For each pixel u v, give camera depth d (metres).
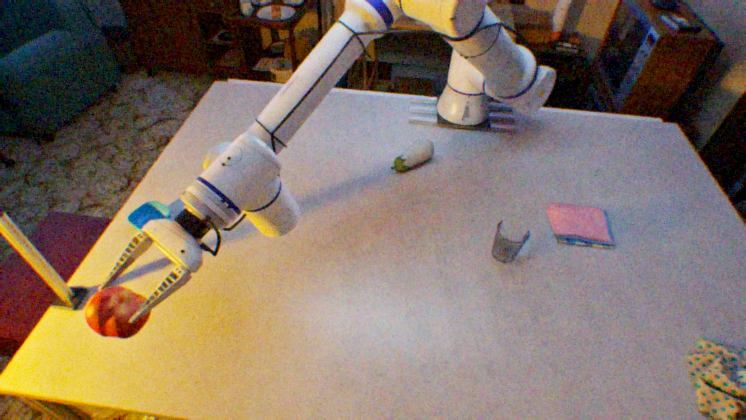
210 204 0.710
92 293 1.047
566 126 1.614
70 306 1.007
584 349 0.979
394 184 1.357
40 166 2.707
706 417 0.878
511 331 1.007
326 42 0.912
